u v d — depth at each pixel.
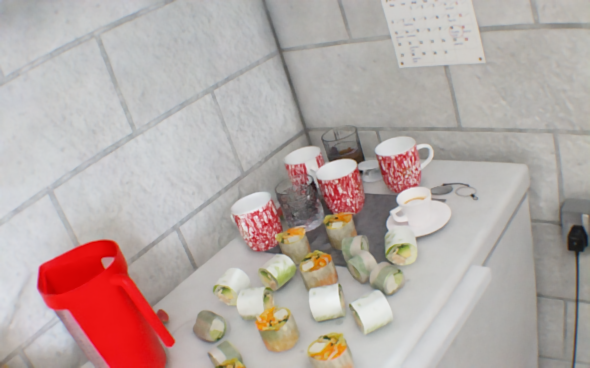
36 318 0.972
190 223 1.247
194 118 1.235
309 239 1.095
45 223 0.984
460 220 0.990
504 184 1.048
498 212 0.981
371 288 0.900
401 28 1.166
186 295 1.051
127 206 1.122
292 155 1.275
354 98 1.353
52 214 0.994
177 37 1.181
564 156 1.074
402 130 1.318
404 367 0.746
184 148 1.221
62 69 0.985
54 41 0.964
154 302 1.184
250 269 1.067
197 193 1.256
